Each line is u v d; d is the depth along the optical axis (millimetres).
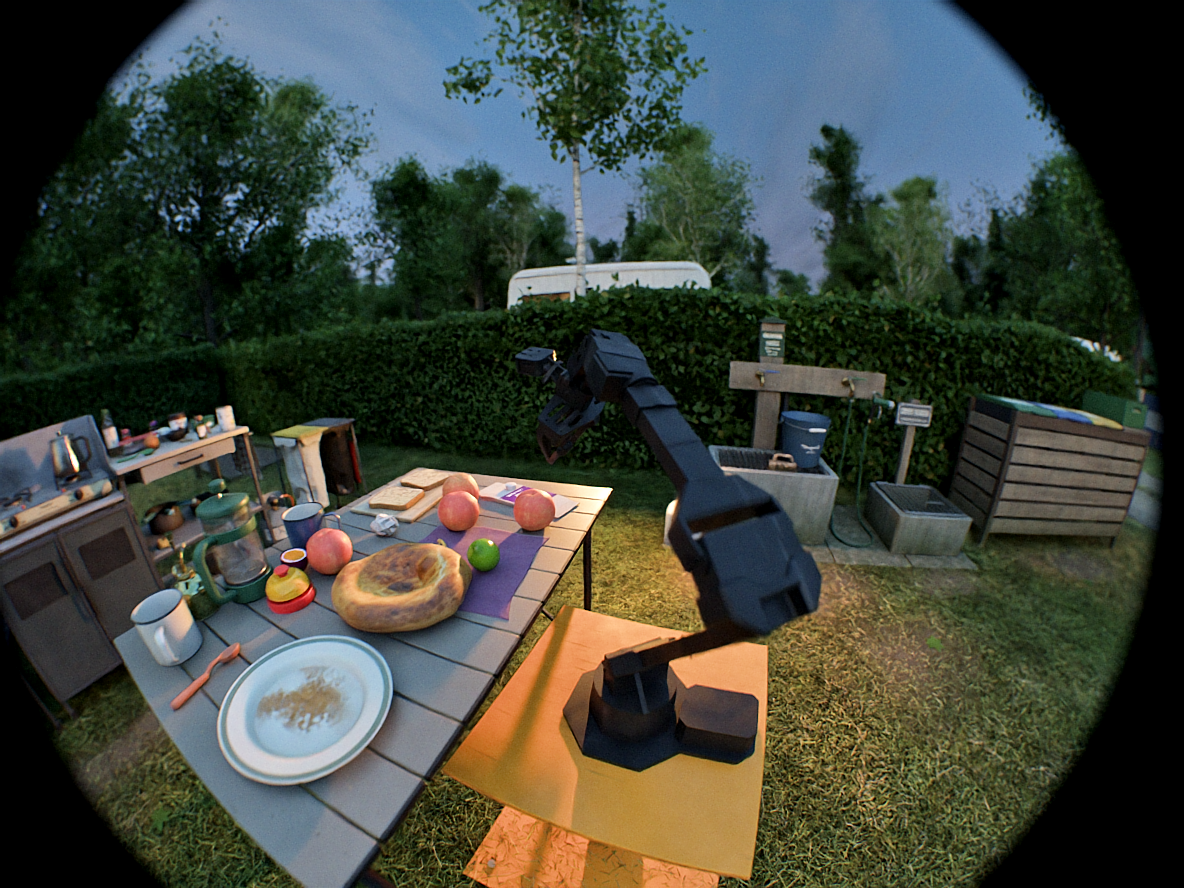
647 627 724
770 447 2219
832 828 571
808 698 979
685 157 9604
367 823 224
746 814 346
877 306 1995
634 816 367
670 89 2258
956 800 495
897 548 1642
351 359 3516
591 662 643
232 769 234
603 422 2862
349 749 280
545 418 510
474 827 681
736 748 428
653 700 471
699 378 2536
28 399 1797
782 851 554
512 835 659
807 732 862
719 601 240
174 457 1095
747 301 2249
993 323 1712
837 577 1558
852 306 2028
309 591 518
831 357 2205
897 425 2100
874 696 915
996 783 473
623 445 2867
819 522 1808
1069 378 1413
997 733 606
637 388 395
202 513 433
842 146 18470
